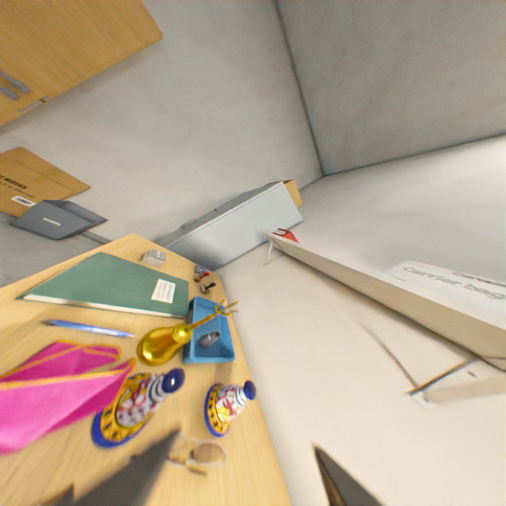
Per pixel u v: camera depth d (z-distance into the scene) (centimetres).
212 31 95.5
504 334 16.9
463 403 22.8
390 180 96.7
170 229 166.4
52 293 21.7
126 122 106.5
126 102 101.0
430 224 53.3
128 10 75.3
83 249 126.2
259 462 23.4
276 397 33.4
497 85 70.8
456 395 21.5
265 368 39.3
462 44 68.5
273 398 33.5
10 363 15.4
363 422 25.5
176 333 26.7
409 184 82.0
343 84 107.6
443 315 22.6
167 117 112.1
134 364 22.5
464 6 62.1
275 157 157.8
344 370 32.0
